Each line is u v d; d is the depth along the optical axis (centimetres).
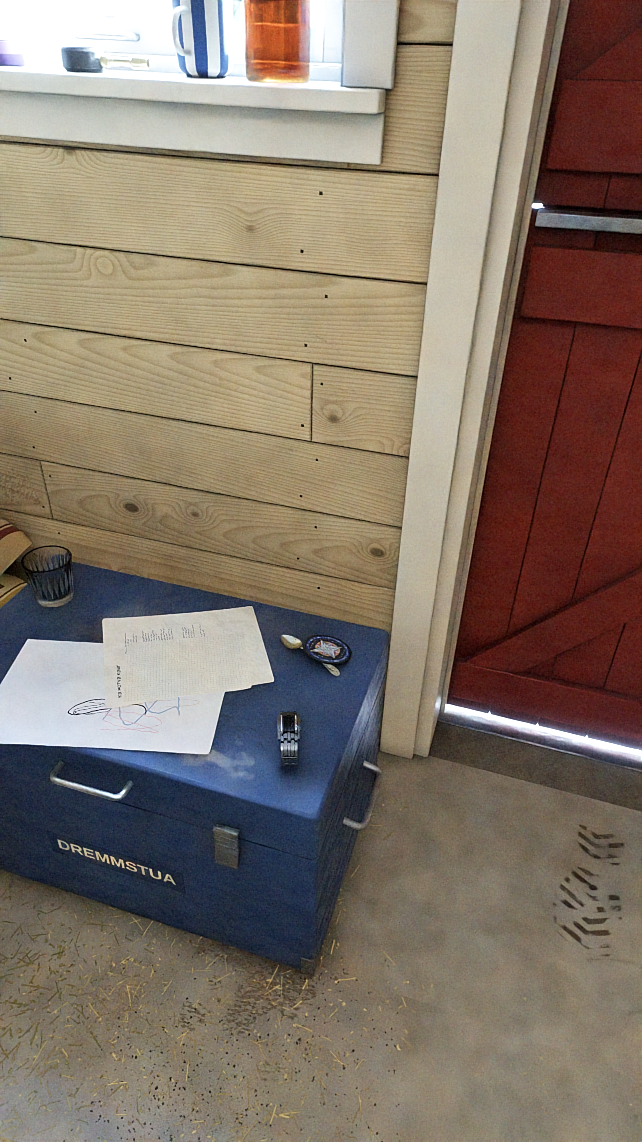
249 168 112.3
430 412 122.5
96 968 130.8
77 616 139.8
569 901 143.1
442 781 165.2
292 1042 122.0
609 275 118.8
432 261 109.7
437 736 176.0
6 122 118.6
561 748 173.3
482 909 141.2
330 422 131.2
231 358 130.3
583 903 142.8
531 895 143.8
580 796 163.0
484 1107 115.6
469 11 92.9
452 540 136.7
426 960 133.2
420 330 117.5
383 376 123.5
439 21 95.8
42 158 121.3
